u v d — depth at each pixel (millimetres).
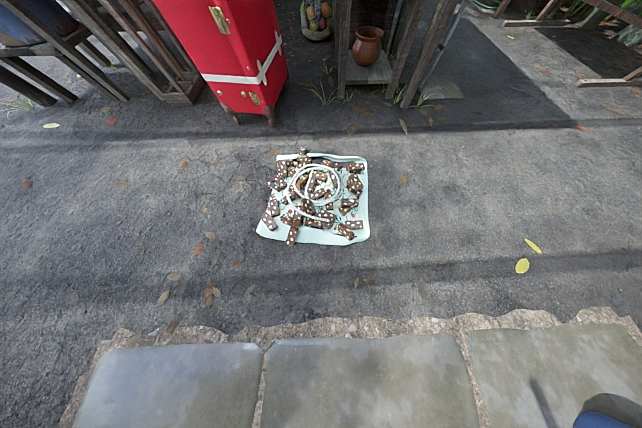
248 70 627
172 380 436
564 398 421
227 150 806
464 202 679
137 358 456
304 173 694
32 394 428
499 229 627
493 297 526
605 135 853
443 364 450
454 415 408
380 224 636
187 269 563
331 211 644
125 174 741
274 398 421
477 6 1670
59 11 774
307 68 1146
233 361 453
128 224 636
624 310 511
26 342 475
